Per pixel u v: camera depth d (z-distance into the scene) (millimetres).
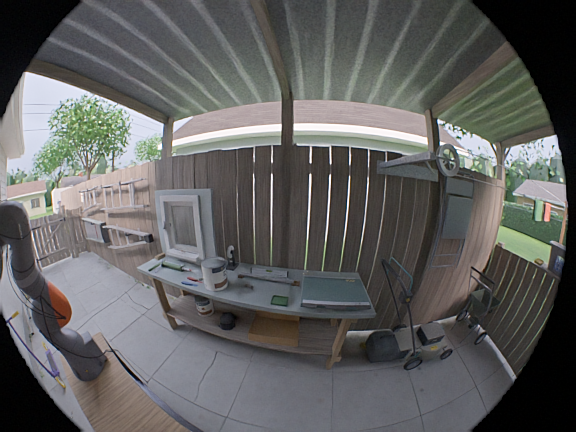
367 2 222
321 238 1237
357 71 729
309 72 827
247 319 1340
